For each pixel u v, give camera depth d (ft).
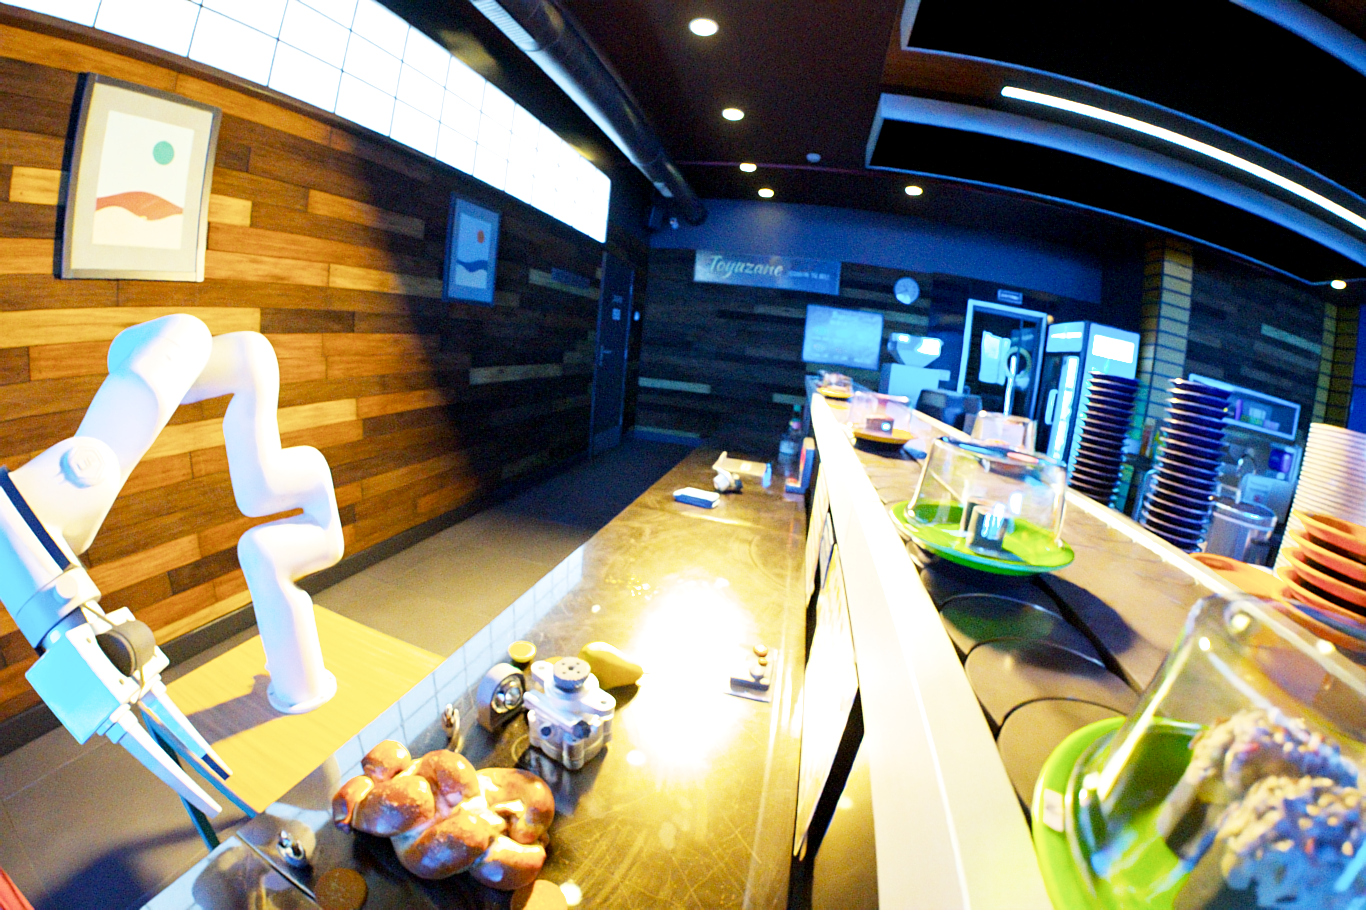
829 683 1.589
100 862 1.897
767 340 18.967
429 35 6.271
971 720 0.567
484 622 6.715
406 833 1.166
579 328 14.575
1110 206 8.681
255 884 0.930
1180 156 6.561
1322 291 8.266
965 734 0.541
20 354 2.513
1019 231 14.975
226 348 1.826
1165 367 11.479
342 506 7.096
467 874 1.182
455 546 9.036
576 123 12.017
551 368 13.337
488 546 9.223
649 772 1.708
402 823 1.150
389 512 8.172
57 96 2.148
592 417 16.365
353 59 5.222
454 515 9.973
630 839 1.399
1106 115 5.907
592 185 13.313
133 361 1.250
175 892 0.788
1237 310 10.353
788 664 2.469
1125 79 4.418
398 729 1.729
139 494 3.947
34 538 0.738
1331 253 5.184
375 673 2.692
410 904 1.039
